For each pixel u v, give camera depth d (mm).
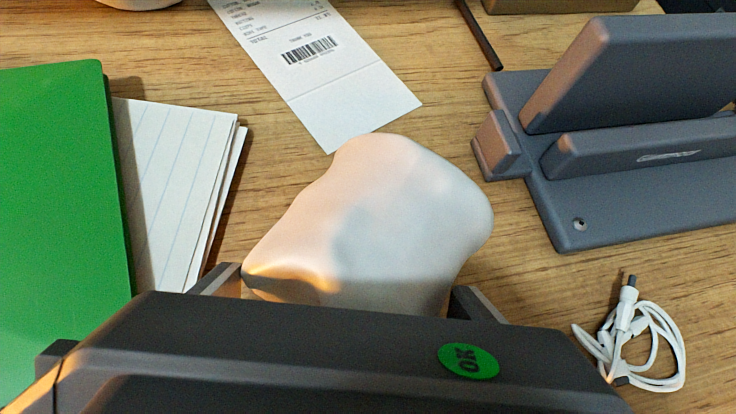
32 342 148
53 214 170
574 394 73
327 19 283
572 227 224
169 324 79
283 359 73
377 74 268
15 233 164
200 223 191
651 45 196
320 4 289
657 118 264
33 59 233
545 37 313
